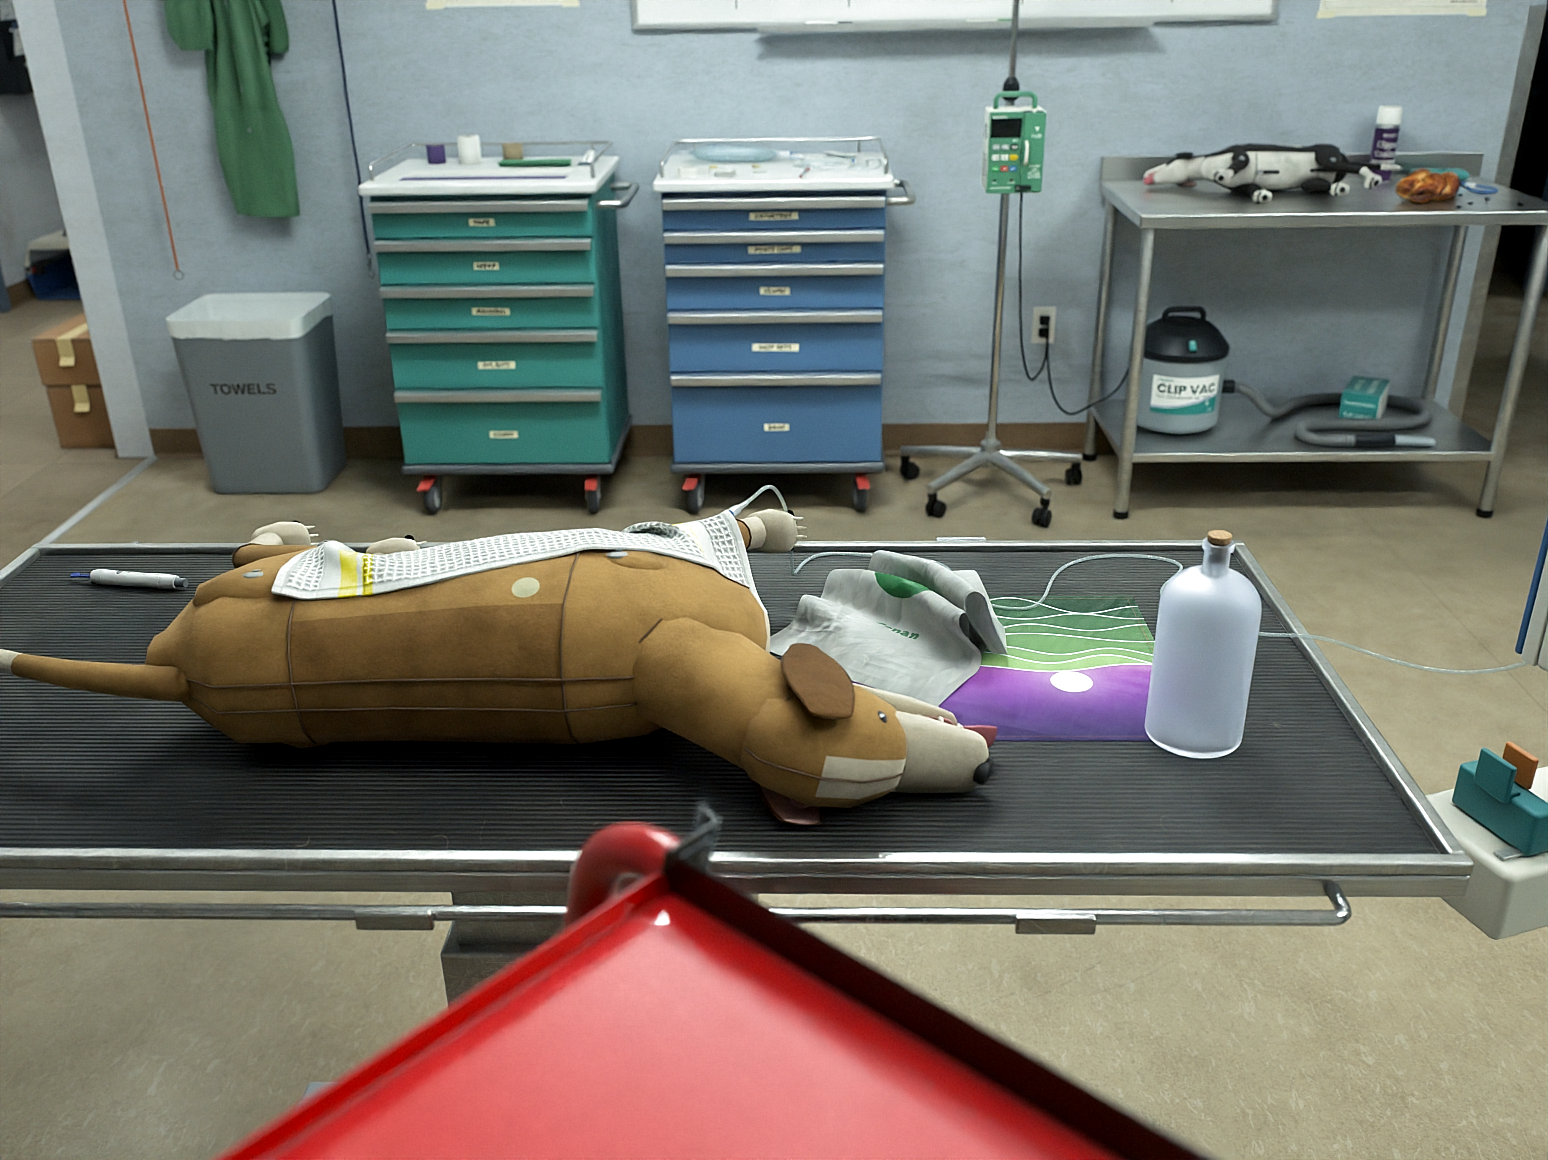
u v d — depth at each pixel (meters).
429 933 2.295
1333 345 4.210
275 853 1.068
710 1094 0.462
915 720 1.110
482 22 3.881
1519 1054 2.007
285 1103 1.961
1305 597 3.400
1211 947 2.232
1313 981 2.155
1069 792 1.141
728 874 1.057
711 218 3.590
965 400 4.319
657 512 3.976
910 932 2.278
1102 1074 1.986
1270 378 4.261
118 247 4.188
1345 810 1.111
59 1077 2.013
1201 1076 1.980
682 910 0.551
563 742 1.189
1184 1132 1.887
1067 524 3.846
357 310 4.252
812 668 1.103
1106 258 4.035
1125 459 3.797
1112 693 1.287
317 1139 0.447
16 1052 2.060
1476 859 1.215
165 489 4.211
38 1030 2.101
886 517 3.914
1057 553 1.583
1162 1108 1.927
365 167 4.064
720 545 1.340
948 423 4.353
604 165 3.811
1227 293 4.151
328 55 3.931
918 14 3.825
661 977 0.515
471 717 1.153
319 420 4.108
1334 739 1.209
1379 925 2.274
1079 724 1.238
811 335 3.717
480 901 1.338
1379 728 2.836
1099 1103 0.433
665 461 4.365
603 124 3.992
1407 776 1.140
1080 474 4.095
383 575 1.165
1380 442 3.800
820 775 1.065
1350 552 3.642
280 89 3.975
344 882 1.071
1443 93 3.888
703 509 3.991
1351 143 3.954
